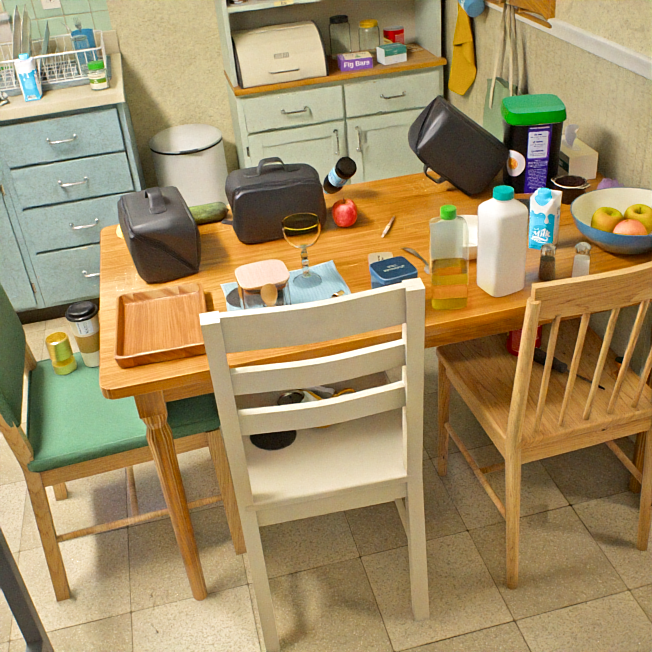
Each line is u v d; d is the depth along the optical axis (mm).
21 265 3086
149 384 1612
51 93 2881
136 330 1760
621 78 2144
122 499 2405
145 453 1948
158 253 1907
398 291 1446
